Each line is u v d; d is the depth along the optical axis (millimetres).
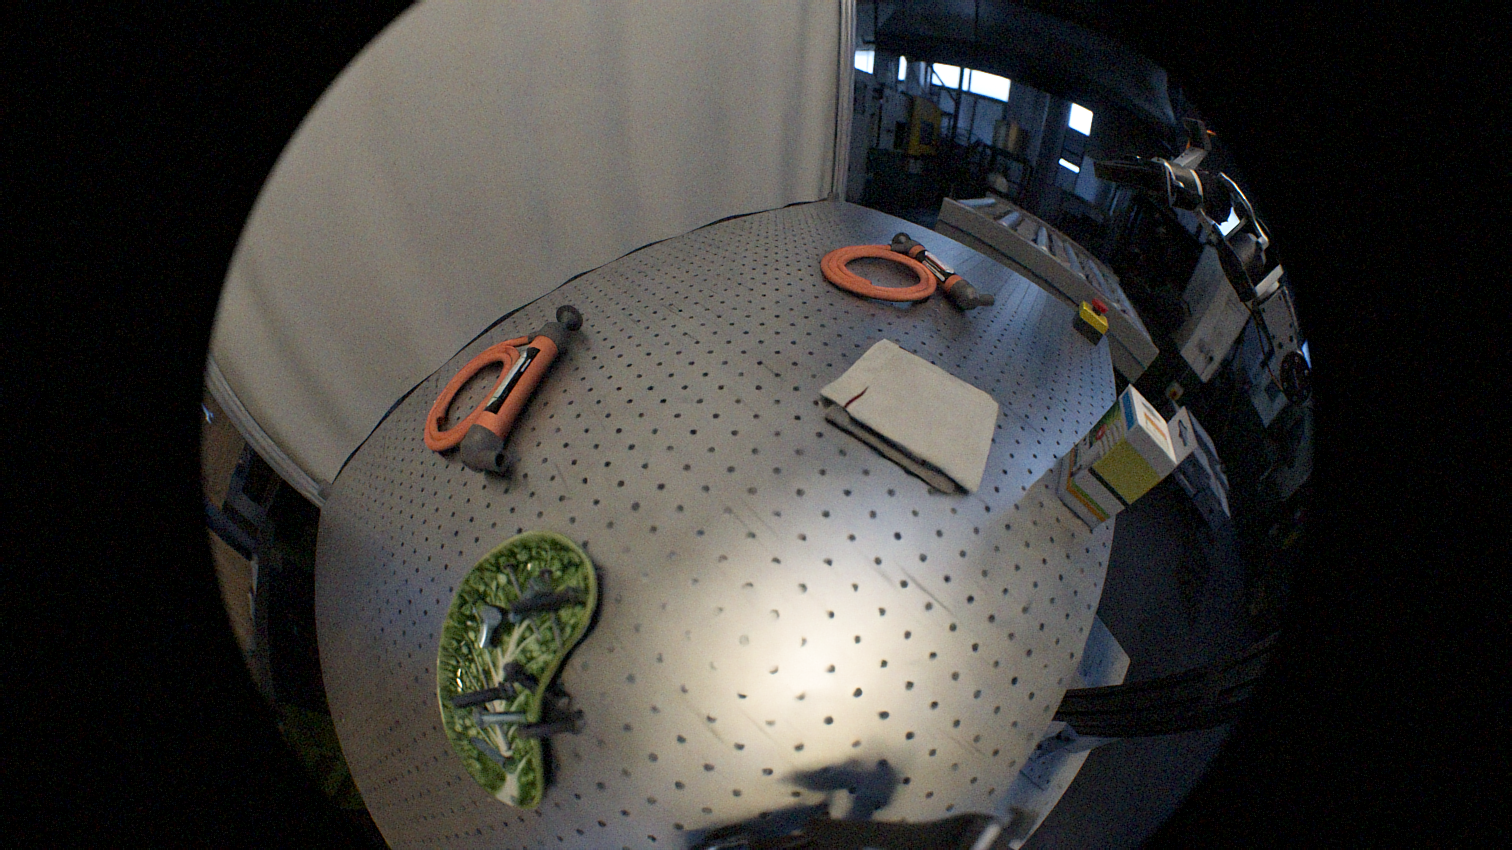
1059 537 194
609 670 160
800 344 335
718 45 284
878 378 285
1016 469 237
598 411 287
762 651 171
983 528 208
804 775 121
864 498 230
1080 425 266
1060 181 3954
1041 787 149
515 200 312
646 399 294
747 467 248
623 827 88
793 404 285
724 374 310
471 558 196
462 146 185
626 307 401
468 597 163
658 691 154
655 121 366
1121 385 1393
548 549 196
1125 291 1202
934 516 218
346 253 125
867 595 189
